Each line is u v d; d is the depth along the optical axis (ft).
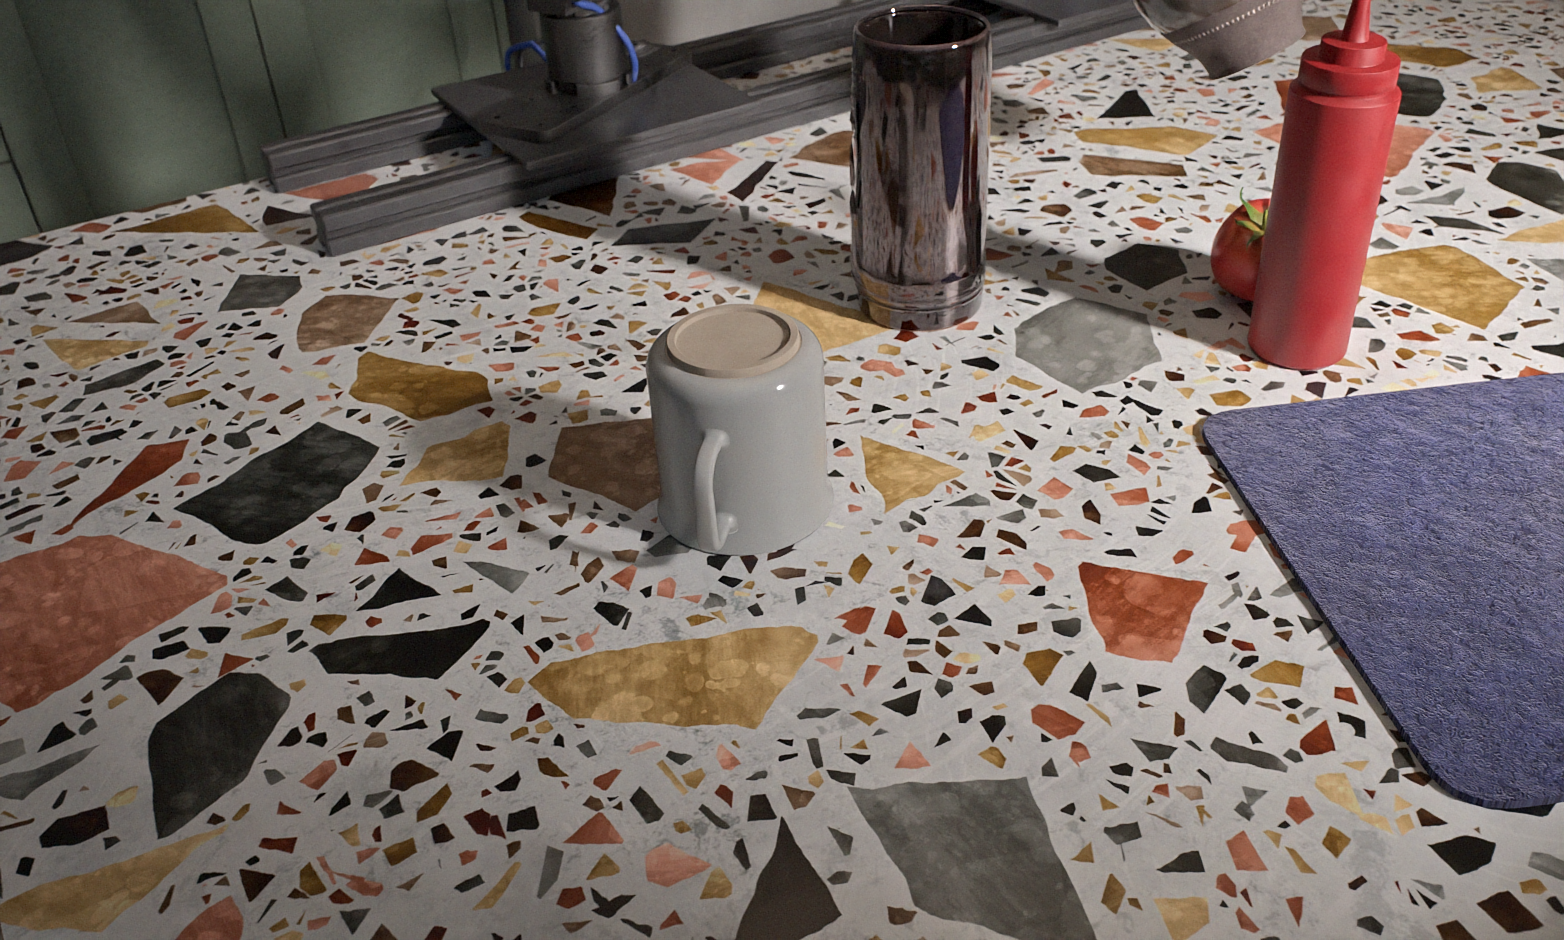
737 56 3.943
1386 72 2.209
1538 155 3.267
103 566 2.180
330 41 6.736
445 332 2.768
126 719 1.894
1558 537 2.069
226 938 1.590
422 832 1.708
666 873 1.641
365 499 2.301
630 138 3.291
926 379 2.544
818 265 2.946
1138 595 2.020
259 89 6.620
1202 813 1.683
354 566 2.153
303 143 3.386
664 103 3.458
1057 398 2.472
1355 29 2.222
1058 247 2.970
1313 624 1.954
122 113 6.343
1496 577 2.000
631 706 1.874
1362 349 2.568
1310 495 2.181
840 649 1.951
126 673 1.971
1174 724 1.806
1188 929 1.548
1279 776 1.726
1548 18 4.086
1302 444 2.298
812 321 2.743
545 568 2.130
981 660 1.921
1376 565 2.033
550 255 3.039
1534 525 2.095
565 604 2.057
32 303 2.950
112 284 3.010
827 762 1.776
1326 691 1.844
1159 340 2.626
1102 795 1.712
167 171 6.571
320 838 1.707
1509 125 3.425
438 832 1.707
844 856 1.651
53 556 2.207
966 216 2.571
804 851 1.660
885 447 2.365
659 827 1.699
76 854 1.702
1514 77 3.697
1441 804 1.679
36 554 2.213
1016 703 1.849
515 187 3.257
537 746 1.820
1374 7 4.239
